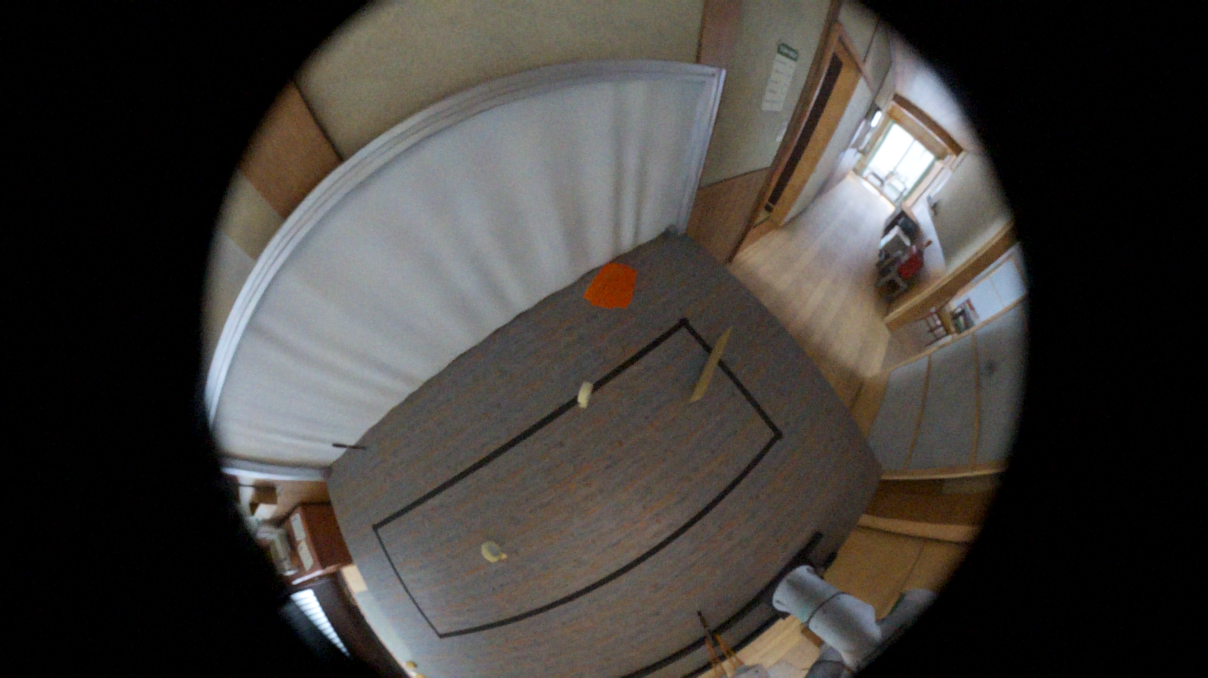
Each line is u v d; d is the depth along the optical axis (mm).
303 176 102
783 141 816
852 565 433
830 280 1829
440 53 127
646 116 390
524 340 663
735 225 1352
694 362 631
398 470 482
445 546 402
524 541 435
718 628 295
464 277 462
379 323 365
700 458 526
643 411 580
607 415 577
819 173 1547
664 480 507
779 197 1998
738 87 444
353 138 137
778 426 547
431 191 278
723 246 1522
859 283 1838
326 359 291
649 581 391
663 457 531
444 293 451
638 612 347
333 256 208
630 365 630
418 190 259
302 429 283
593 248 683
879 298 1763
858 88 565
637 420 571
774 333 665
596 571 406
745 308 702
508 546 425
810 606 203
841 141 1215
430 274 392
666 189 643
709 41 272
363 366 387
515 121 273
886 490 539
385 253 287
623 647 288
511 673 201
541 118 292
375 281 305
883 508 478
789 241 2029
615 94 314
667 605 354
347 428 443
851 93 617
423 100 174
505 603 343
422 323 462
